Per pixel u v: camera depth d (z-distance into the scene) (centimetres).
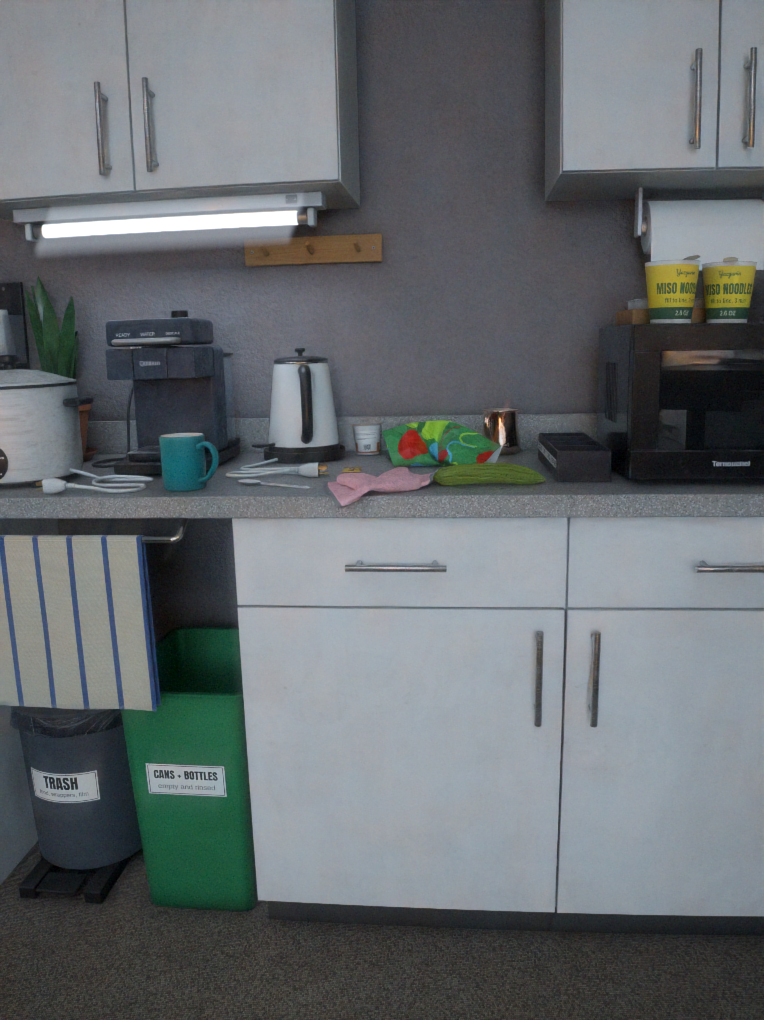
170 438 140.1
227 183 153.4
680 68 141.6
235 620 205.6
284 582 141.6
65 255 191.2
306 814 150.4
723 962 148.4
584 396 186.2
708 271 141.1
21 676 144.5
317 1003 142.2
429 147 178.5
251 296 189.0
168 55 149.6
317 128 149.8
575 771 143.5
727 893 145.5
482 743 144.1
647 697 139.4
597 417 168.8
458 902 151.1
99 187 155.8
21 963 152.0
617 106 143.9
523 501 132.2
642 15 140.4
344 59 157.7
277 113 149.9
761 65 140.1
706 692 138.2
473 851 148.6
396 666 142.7
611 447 153.0
